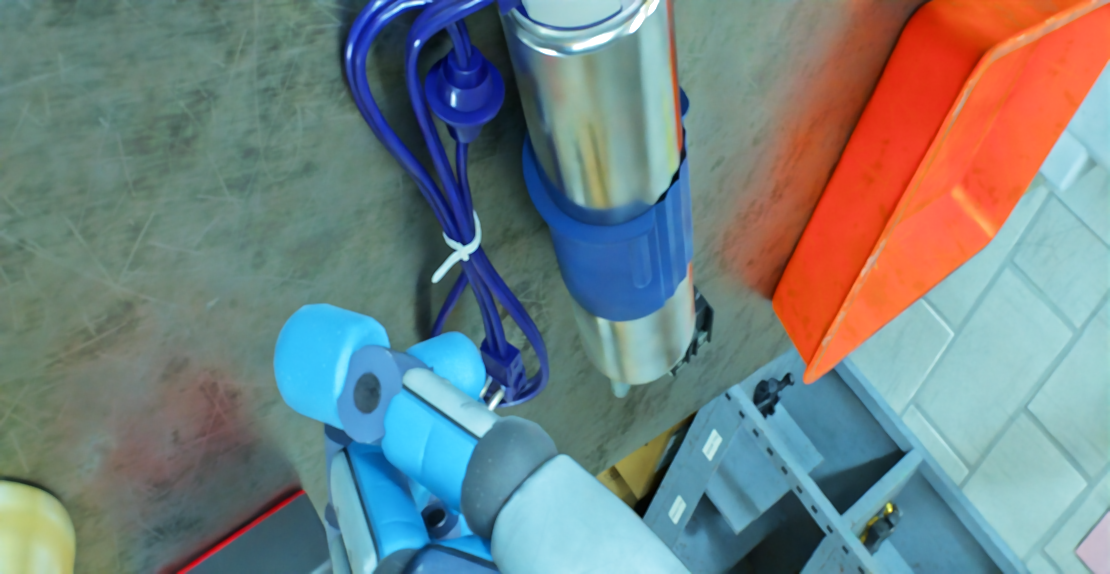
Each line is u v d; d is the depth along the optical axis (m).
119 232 0.238
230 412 0.310
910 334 2.479
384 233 0.312
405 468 0.168
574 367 0.483
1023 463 2.326
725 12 0.384
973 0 0.545
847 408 2.642
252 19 0.229
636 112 0.269
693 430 2.475
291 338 0.176
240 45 0.231
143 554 0.321
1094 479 2.212
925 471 2.478
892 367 2.535
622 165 0.282
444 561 0.154
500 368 0.349
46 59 0.199
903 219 0.759
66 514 0.279
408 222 0.318
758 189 0.518
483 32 0.290
